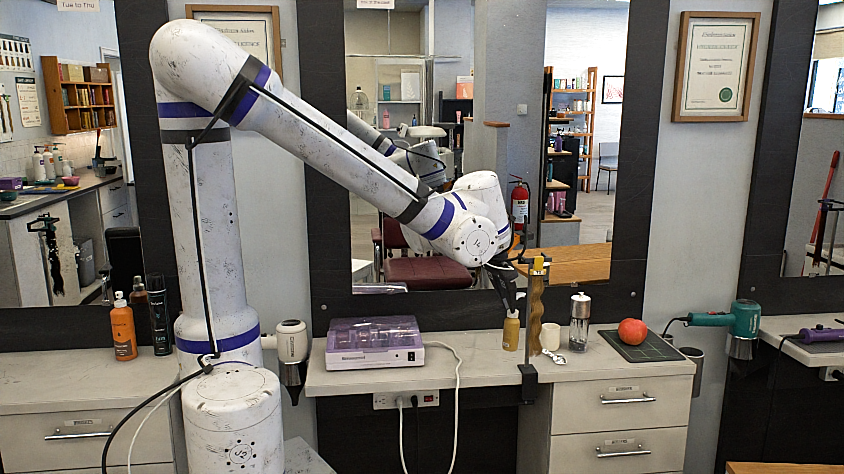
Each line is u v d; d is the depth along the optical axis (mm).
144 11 1610
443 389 1790
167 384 1577
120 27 1612
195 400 945
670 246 1990
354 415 1774
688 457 2196
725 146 1932
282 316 1884
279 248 1832
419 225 1100
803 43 1855
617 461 1742
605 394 1685
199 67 872
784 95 1886
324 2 1660
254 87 910
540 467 1797
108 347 1811
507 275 1333
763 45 1869
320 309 1864
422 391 1749
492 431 2039
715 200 1972
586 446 1718
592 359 1724
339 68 1705
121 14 1605
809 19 1839
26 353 1769
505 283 1358
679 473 1779
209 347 1086
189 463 978
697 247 2003
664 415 1725
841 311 2098
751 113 1917
